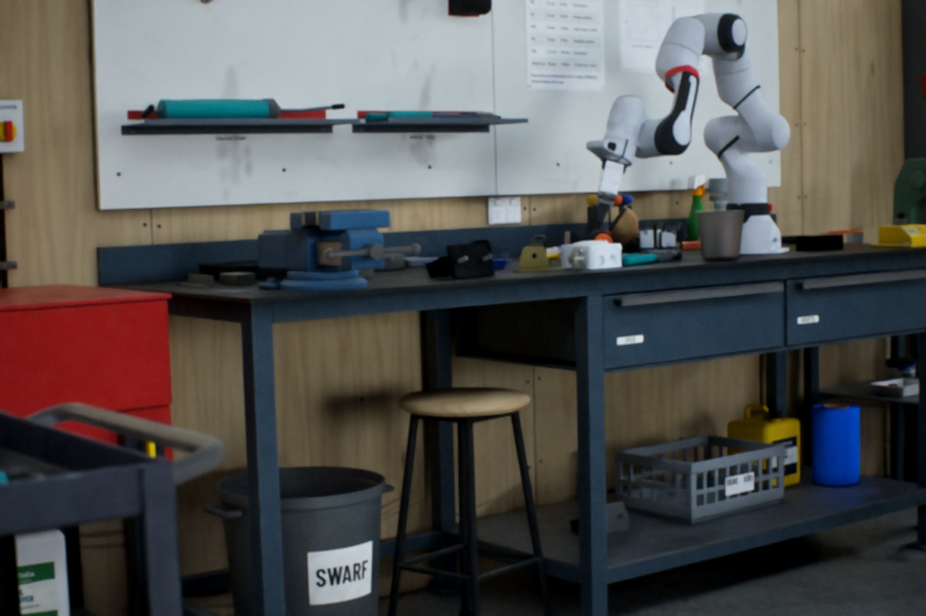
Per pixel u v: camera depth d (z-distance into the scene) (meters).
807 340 4.215
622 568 3.844
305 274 3.277
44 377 2.993
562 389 4.613
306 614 3.464
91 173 3.674
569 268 3.830
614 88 4.623
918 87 5.470
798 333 4.191
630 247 4.331
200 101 3.693
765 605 4.077
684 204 4.879
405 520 3.805
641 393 4.810
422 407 3.674
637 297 3.771
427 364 4.265
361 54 4.075
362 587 3.527
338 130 4.046
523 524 4.309
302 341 4.059
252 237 3.952
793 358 5.235
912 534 4.812
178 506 3.864
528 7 4.405
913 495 4.558
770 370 5.088
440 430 4.246
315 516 3.434
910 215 5.136
